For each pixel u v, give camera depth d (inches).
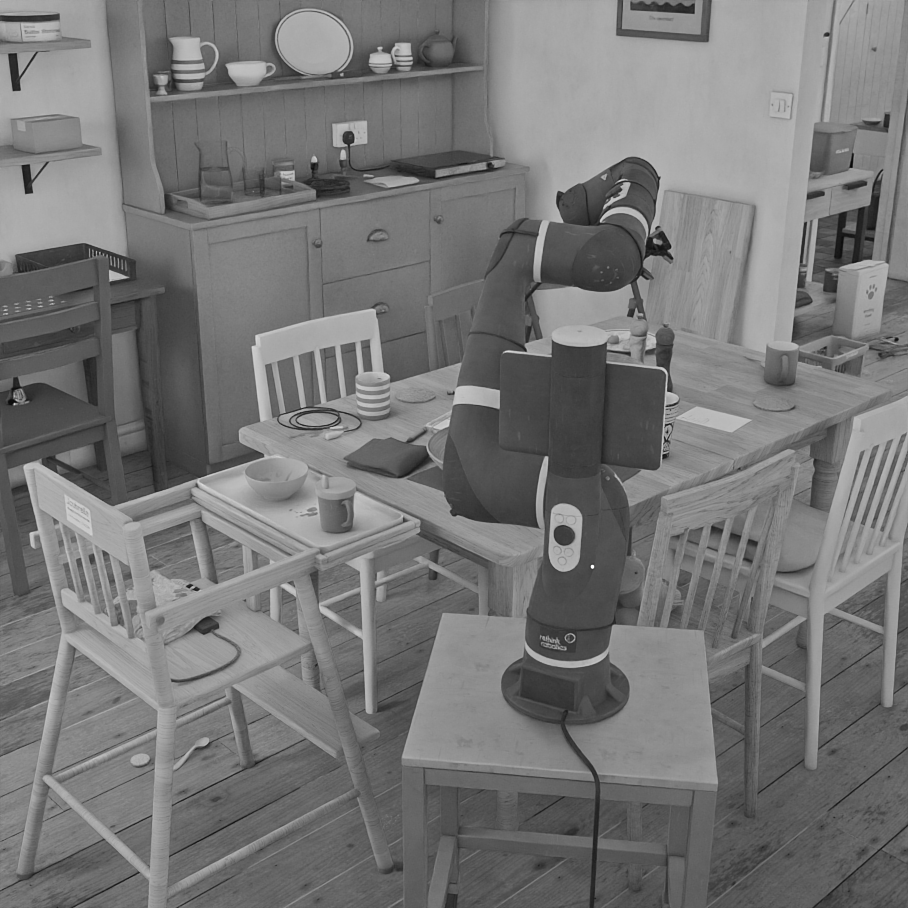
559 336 74.01
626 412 76.09
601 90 200.61
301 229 179.41
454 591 151.54
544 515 80.44
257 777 118.53
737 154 185.63
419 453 110.24
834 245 314.96
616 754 77.08
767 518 101.04
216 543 163.21
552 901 103.49
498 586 101.19
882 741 123.86
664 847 97.33
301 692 109.90
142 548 84.20
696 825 75.80
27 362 143.77
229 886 105.10
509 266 84.43
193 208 170.03
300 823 99.34
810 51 175.29
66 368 179.85
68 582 153.51
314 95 194.05
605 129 202.00
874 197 295.20
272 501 103.26
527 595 101.50
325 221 181.50
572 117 206.25
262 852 108.96
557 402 75.31
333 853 108.84
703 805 75.22
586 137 205.21
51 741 101.74
